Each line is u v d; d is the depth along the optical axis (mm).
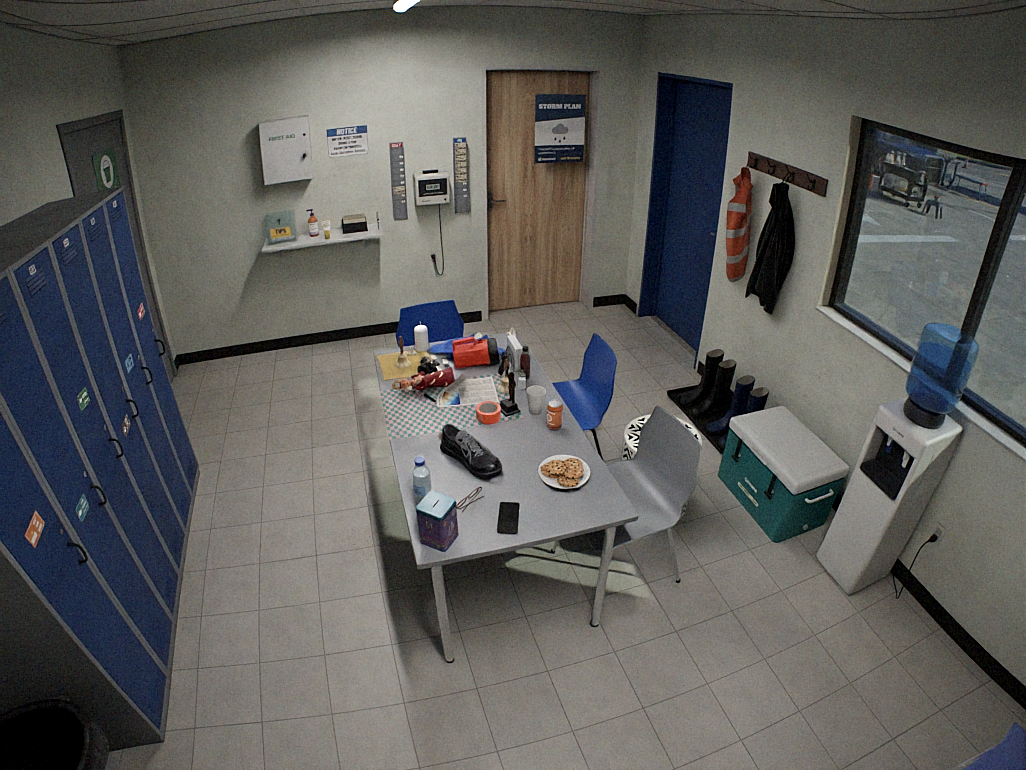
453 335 3561
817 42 2494
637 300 5123
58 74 2335
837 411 2936
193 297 4149
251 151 3765
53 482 1484
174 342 4267
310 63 3582
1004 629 1919
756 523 2965
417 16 3632
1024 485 1814
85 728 1324
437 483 2181
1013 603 1879
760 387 3458
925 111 1999
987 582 1989
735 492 3141
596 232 4939
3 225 1860
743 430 3011
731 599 2536
